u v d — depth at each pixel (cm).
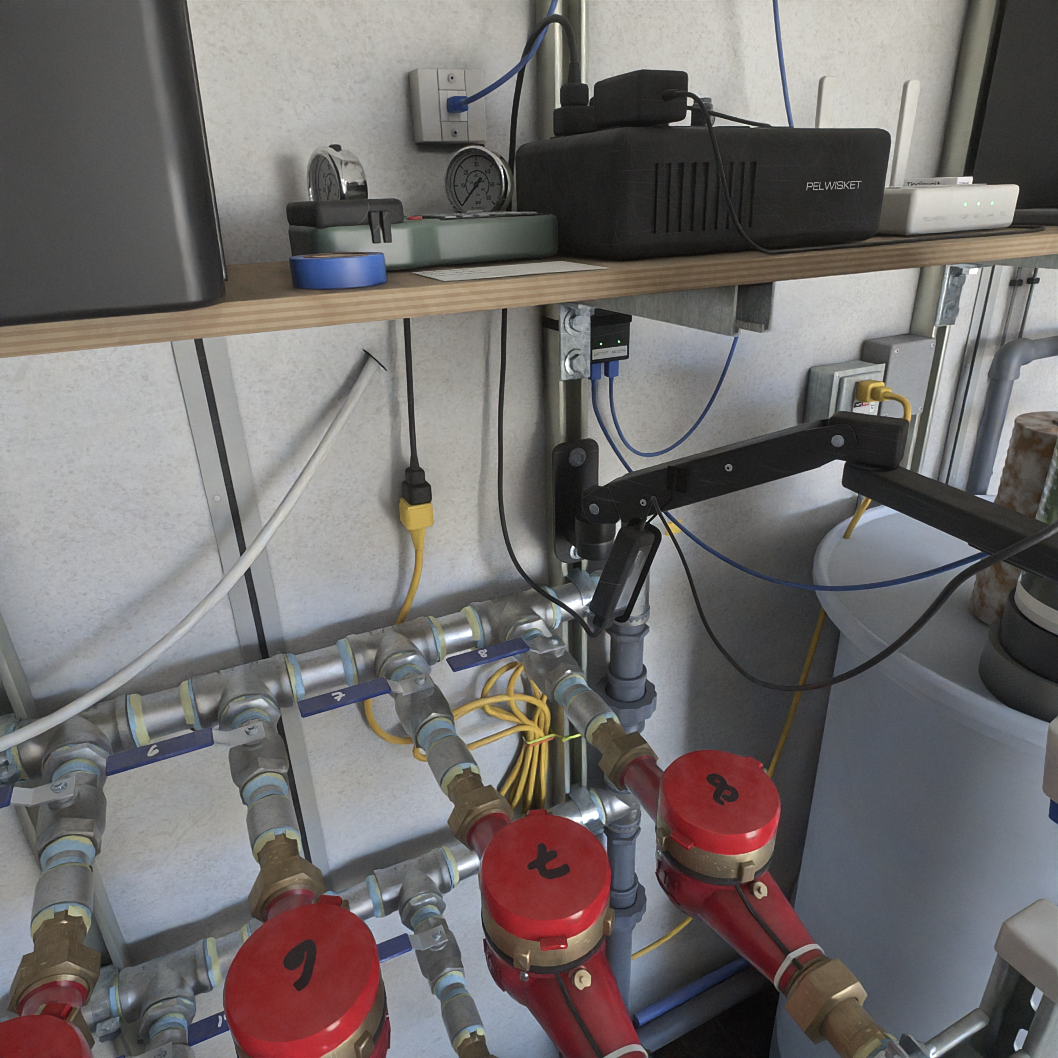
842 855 106.8
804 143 61.5
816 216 64.7
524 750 113.7
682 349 101.3
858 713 99.3
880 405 115.1
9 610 76.4
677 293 66.1
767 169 60.8
